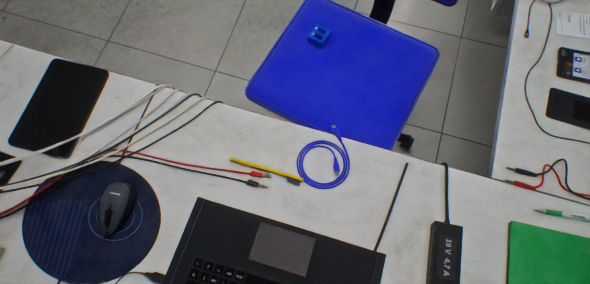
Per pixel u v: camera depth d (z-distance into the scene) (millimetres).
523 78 1055
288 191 940
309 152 975
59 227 902
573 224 924
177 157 966
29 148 959
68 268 872
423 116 1875
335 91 1376
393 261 889
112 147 962
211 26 2032
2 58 1052
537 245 892
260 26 2038
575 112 1021
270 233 885
